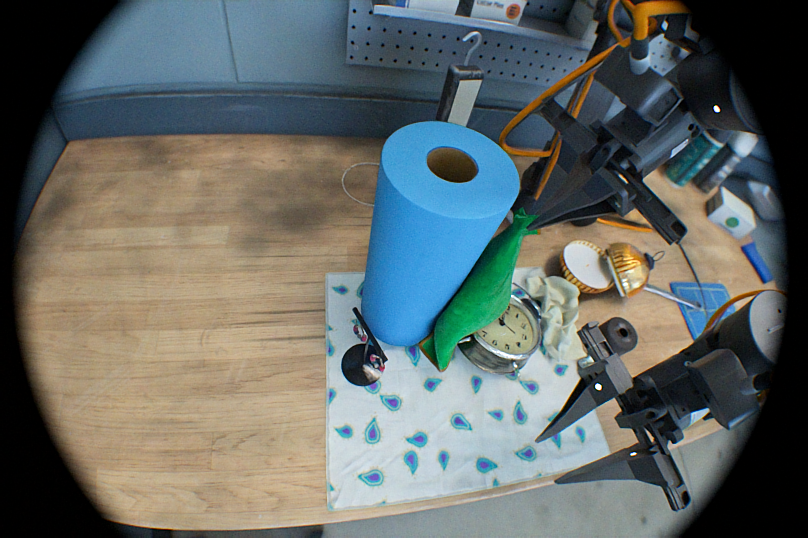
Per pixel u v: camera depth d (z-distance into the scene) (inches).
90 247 18.71
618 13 15.28
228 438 14.89
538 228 12.10
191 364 16.36
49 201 19.88
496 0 17.32
